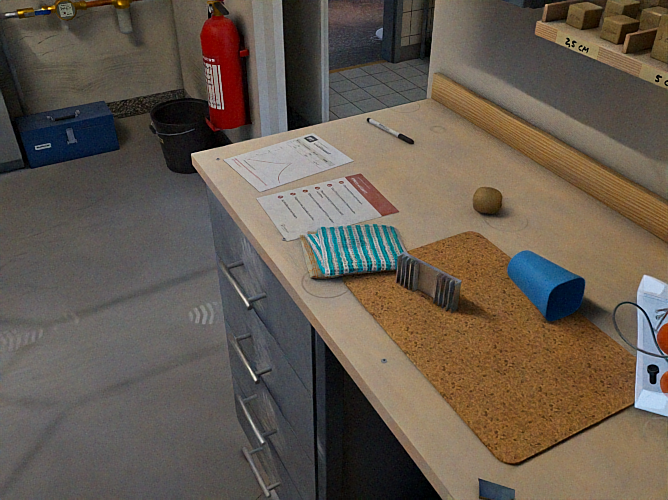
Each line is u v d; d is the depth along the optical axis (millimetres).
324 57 2738
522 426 761
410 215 1128
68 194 2910
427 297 947
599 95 1120
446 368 835
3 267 2485
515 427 760
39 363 2084
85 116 3118
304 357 1087
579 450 739
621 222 1110
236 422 1895
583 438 752
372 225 1075
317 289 968
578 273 998
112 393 1983
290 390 1223
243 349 1480
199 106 3104
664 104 1014
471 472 716
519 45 1254
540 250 1046
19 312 2279
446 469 719
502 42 1293
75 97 3371
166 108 3077
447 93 1468
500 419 770
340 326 904
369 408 1194
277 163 1275
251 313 1321
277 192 1190
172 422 1895
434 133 1381
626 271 1002
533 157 1281
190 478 1745
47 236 2649
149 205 2836
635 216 1102
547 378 821
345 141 1352
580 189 1196
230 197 1176
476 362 843
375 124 1404
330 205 1153
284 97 2658
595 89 1123
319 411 1098
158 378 2032
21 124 3048
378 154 1306
